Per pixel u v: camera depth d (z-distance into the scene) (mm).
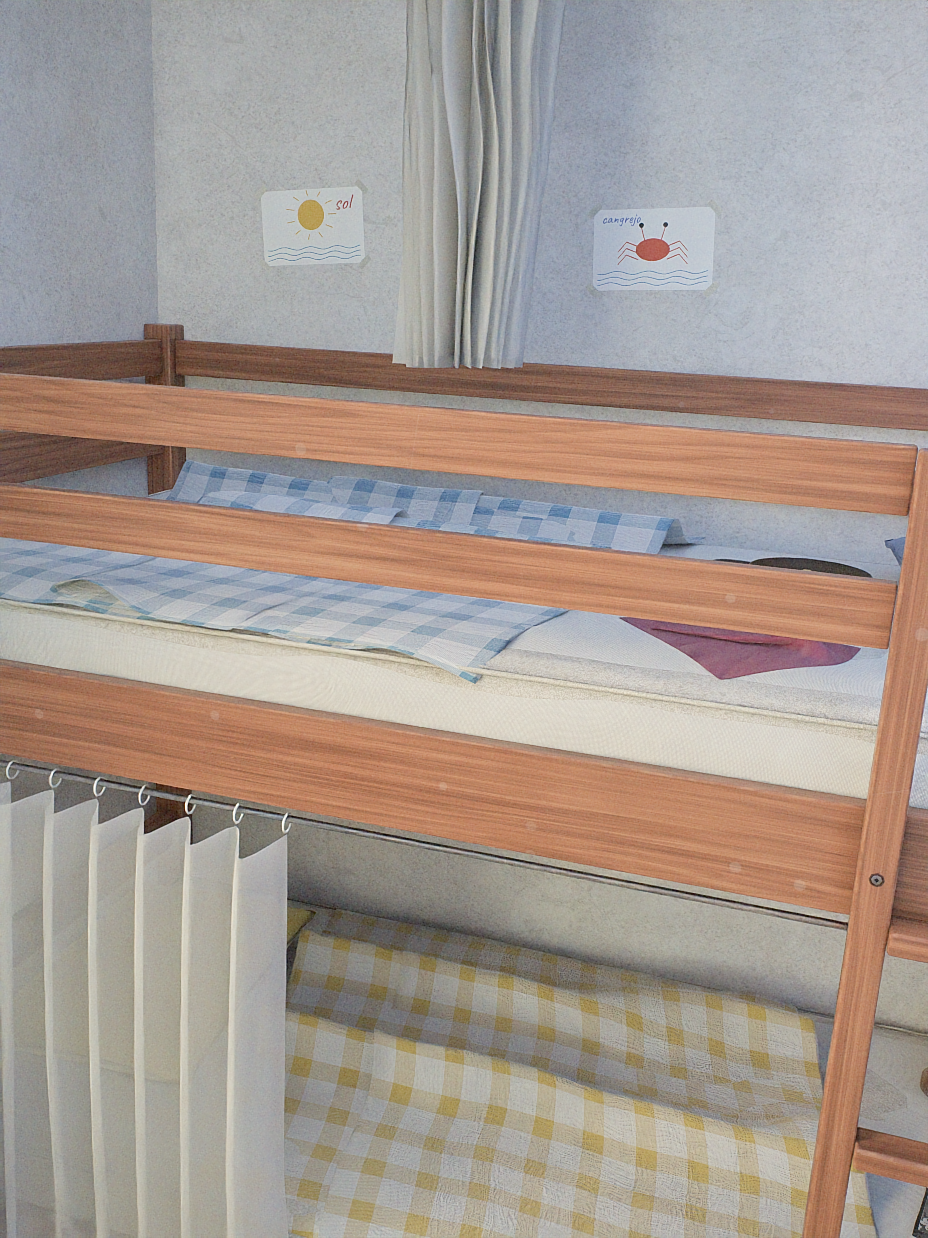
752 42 1995
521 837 1405
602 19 2060
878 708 1310
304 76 2250
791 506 2159
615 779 1350
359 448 1352
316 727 1458
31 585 1643
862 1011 1288
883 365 2053
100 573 1681
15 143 2000
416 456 1333
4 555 1766
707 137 2053
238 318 2413
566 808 1378
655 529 1913
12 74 1972
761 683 1366
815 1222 1368
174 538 1458
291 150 2293
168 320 2464
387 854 2612
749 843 1318
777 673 1389
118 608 1576
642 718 1358
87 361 2187
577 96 2104
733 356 2128
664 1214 1766
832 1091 1322
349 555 1389
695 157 2067
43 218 2091
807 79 1983
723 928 2403
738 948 2403
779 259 2064
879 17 1928
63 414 1466
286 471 2463
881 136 1969
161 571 1716
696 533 2226
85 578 1631
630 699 1365
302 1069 2039
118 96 2249
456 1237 1706
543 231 2179
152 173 2385
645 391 2151
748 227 2067
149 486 2503
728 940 2406
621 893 2456
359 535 1379
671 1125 1875
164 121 2360
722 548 2059
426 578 1365
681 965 2452
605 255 2154
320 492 2112
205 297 2425
